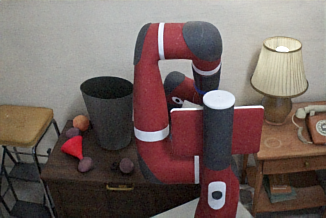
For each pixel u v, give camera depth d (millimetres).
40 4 1642
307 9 1582
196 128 904
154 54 907
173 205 1407
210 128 848
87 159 1384
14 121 1597
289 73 1410
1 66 1783
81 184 1382
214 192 908
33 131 1529
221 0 1591
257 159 1378
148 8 1623
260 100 1771
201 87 1108
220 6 1601
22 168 1807
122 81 1575
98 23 1662
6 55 1756
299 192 1632
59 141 1591
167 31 903
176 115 895
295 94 1419
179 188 1357
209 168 896
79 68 1757
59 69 1766
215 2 1595
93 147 1547
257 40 1652
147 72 921
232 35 1649
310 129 1456
